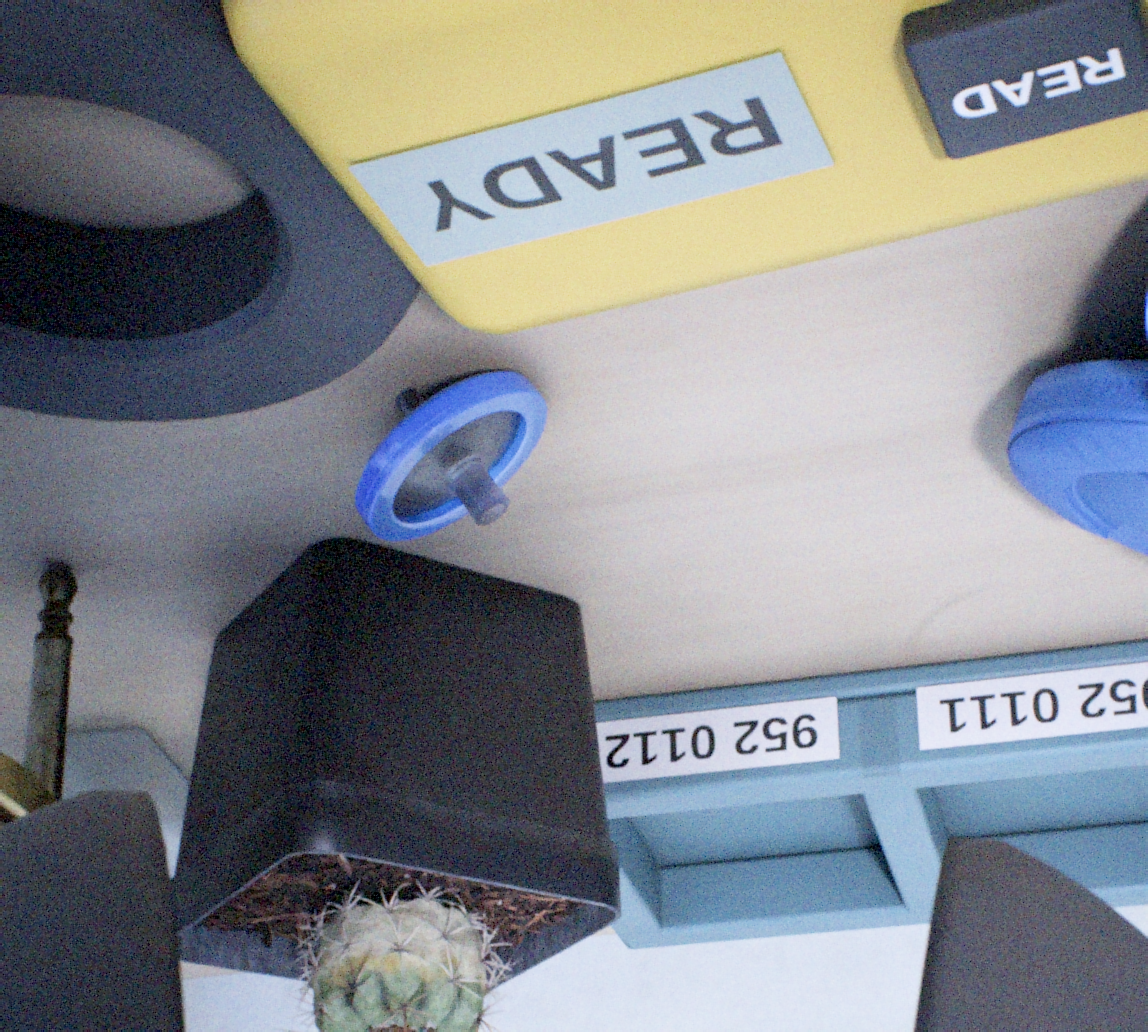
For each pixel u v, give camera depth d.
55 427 0.414
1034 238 0.368
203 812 0.465
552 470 0.429
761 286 0.377
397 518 0.400
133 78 0.298
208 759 0.471
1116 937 0.077
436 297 0.330
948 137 0.289
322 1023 0.446
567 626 0.470
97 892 0.071
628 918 0.580
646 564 0.462
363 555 0.450
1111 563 0.466
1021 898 0.076
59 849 0.074
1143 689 0.491
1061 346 0.395
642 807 0.514
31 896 0.072
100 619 0.481
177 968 0.069
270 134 0.307
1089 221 0.364
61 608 0.456
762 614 0.483
